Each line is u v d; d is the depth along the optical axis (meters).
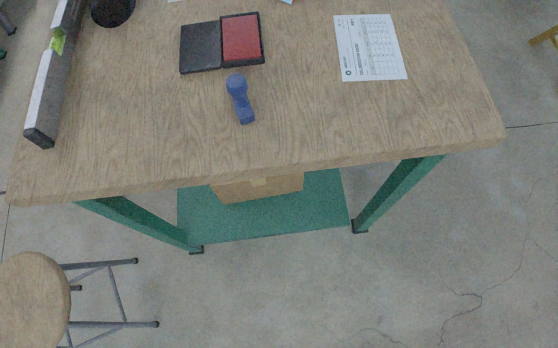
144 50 0.526
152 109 0.476
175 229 0.965
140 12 0.566
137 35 0.541
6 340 0.656
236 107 0.446
